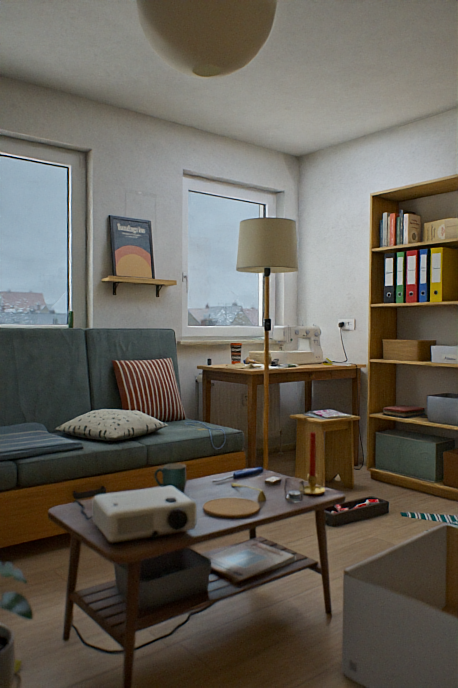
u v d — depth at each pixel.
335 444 3.639
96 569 2.332
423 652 1.444
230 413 4.139
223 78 3.195
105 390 3.345
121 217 3.636
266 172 4.421
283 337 3.907
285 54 2.911
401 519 2.969
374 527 2.847
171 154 3.877
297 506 1.834
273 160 4.463
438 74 3.128
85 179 3.601
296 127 3.966
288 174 4.569
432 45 2.809
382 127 3.956
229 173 4.194
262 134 4.114
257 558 1.998
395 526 2.863
